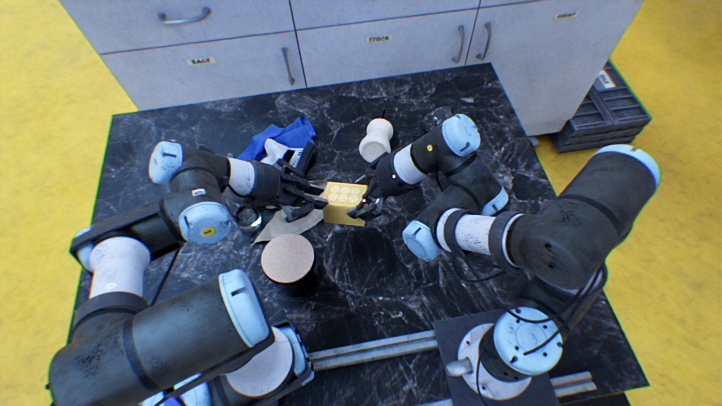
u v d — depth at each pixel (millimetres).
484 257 867
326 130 1059
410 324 797
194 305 348
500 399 682
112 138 1060
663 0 2697
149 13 1125
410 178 665
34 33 2650
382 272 854
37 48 2571
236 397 531
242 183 621
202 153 584
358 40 1315
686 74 2335
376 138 902
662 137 2102
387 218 921
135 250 476
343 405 726
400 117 1078
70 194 1993
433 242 562
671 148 2064
